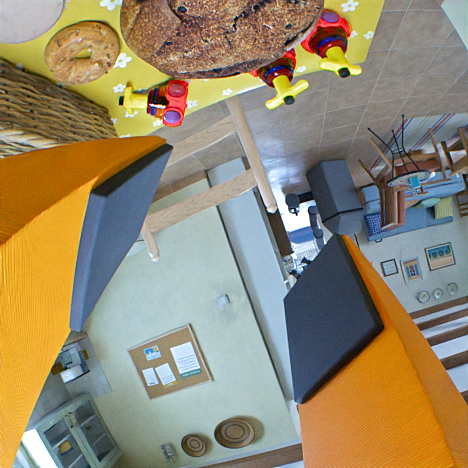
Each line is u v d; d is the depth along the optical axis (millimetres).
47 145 185
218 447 2840
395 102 1703
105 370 2646
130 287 2407
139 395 2708
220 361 2582
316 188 3014
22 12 75
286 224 6090
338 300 54
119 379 2668
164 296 2426
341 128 2049
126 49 203
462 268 5520
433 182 2463
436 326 4508
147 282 2393
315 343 56
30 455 2000
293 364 61
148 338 2539
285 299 76
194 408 2724
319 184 2938
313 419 53
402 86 1466
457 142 2481
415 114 1956
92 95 252
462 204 5063
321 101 1545
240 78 347
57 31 127
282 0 151
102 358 2610
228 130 613
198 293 2414
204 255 2321
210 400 2694
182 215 712
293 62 305
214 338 2523
